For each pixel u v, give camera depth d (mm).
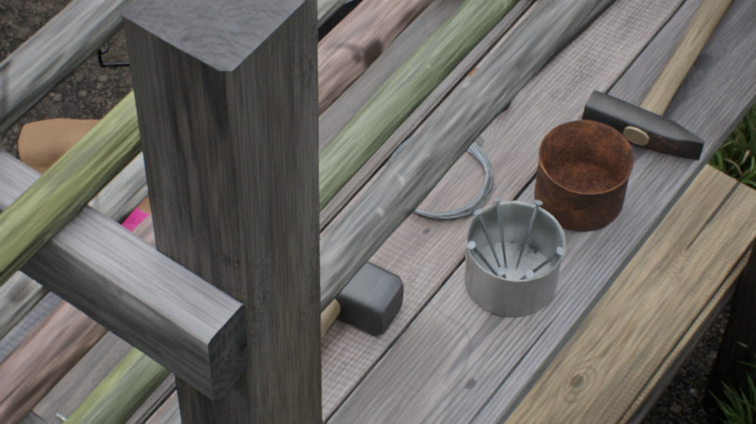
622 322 1892
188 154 588
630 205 1416
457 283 1365
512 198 1419
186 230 629
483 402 1299
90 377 1306
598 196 1359
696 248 1954
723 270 1936
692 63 1497
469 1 1026
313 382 751
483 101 974
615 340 1877
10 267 635
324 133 1456
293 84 582
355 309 1312
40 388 862
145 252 654
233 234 608
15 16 2541
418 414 1292
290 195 627
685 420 2147
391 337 1334
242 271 627
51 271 680
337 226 920
